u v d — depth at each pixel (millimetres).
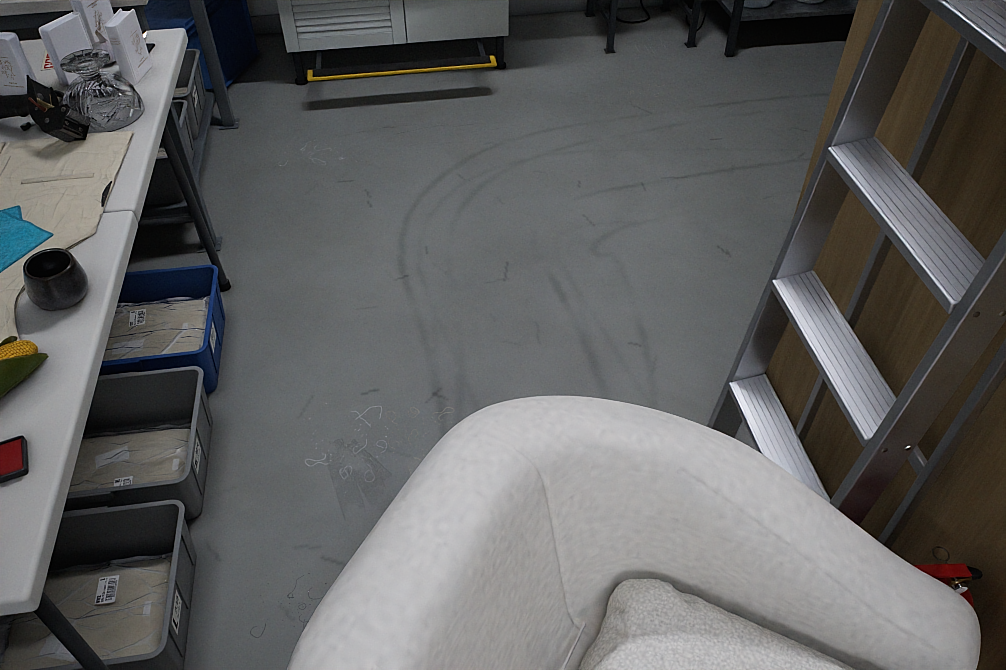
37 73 1751
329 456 1935
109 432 1971
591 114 3046
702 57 3371
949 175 1316
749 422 1634
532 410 1097
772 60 3353
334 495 1857
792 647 1128
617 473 1106
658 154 2852
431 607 879
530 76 3256
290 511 1827
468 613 941
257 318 2271
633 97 3136
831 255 1718
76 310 1218
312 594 1685
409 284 2370
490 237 2524
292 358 2162
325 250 2482
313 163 2819
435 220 2586
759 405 1657
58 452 1031
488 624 1001
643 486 1119
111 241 1336
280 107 3091
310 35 3052
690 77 3249
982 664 1367
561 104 3099
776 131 2960
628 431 1101
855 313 1575
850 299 1663
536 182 2733
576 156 2844
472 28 3129
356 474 1898
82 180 1452
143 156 1516
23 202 1407
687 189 2703
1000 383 1253
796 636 1191
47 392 1103
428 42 3473
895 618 1099
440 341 2205
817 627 1152
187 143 2509
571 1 3656
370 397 2065
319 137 2938
